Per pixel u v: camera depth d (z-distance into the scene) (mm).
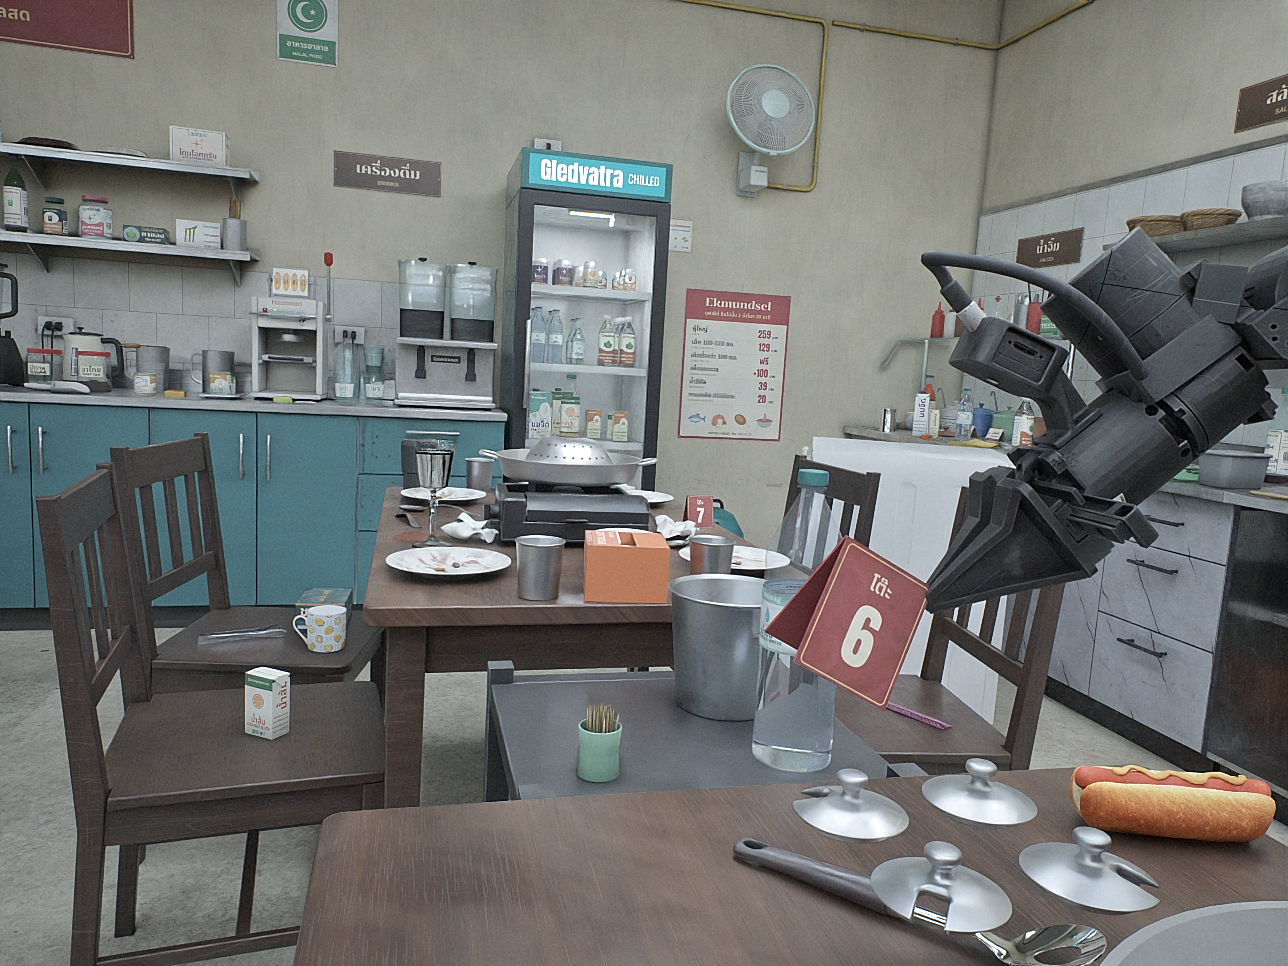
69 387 3394
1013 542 498
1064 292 451
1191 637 2678
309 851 2050
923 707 1873
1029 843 726
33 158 3621
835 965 562
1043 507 468
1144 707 2841
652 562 1379
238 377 4000
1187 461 485
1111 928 620
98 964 1365
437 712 2875
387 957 547
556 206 3600
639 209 3676
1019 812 577
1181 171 3520
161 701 1685
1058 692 3298
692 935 583
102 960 1370
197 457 2194
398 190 4063
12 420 3283
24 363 3800
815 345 4643
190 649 1974
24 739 2538
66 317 3823
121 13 3723
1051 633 1647
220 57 3830
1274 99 3160
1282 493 2562
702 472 4592
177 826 1373
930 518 2822
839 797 571
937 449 3153
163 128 3816
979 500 518
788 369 4626
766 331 4567
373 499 3619
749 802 766
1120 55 3851
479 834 691
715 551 1433
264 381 3821
